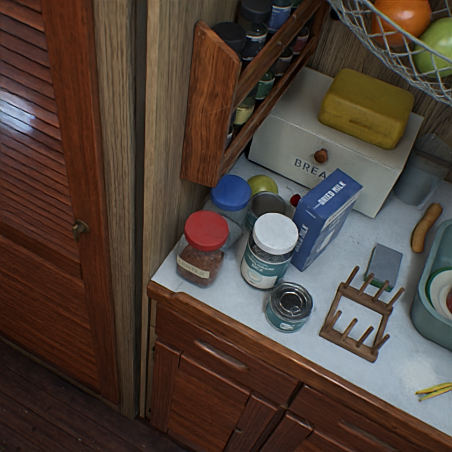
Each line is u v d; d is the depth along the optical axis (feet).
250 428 3.862
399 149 3.334
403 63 3.481
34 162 2.689
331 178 3.026
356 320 2.786
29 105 2.362
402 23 1.865
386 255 3.315
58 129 2.396
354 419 2.978
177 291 3.060
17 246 3.549
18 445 5.146
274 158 3.623
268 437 3.845
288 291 2.985
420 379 2.933
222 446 4.493
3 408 5.332
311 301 2.951
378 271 3.231
